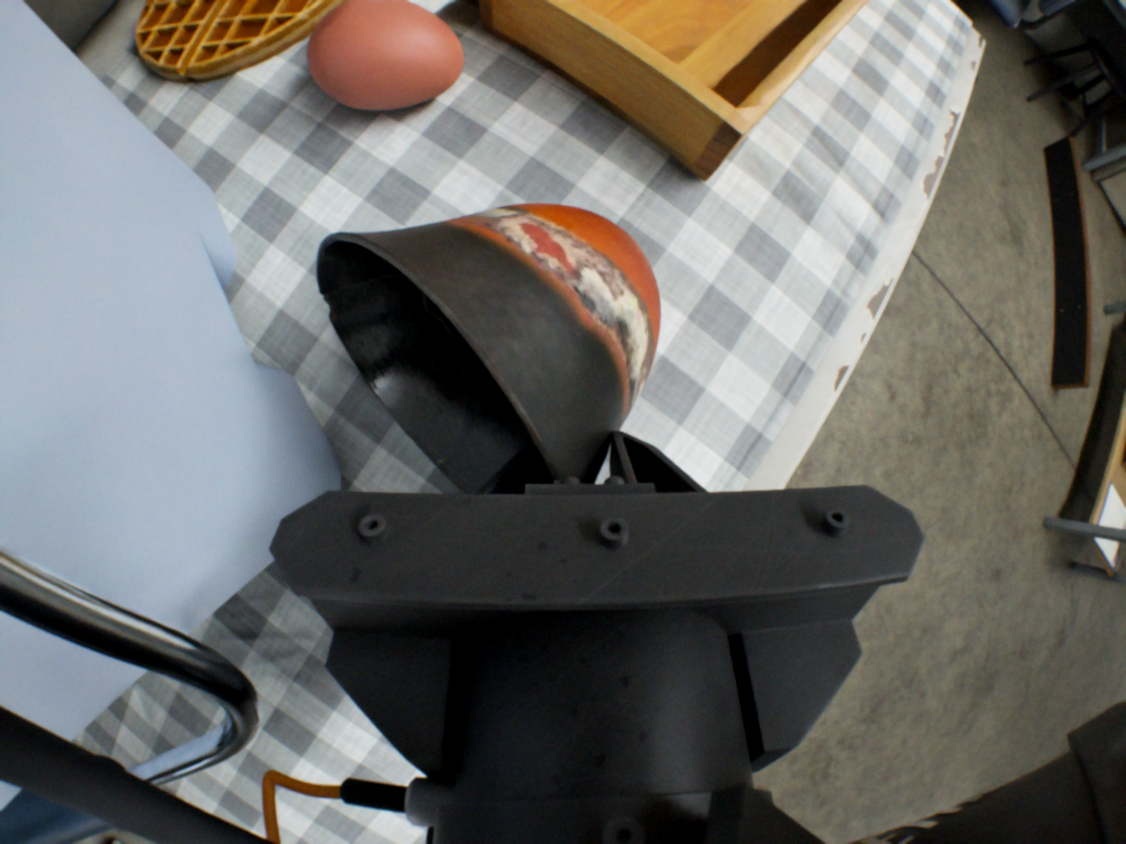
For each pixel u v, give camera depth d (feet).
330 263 0.502
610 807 0.182
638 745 0.214
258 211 0.712
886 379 4.022
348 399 0.724
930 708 4.083
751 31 0.749
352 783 0.268
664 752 0.212
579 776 0.203
